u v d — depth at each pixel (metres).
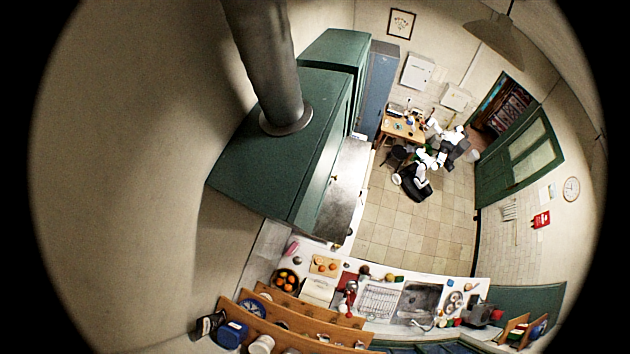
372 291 1.242
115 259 0.135
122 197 0.175
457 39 1.101
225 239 0.579
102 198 0.125
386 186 2.647
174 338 0.237
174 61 0.216
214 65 0.325
